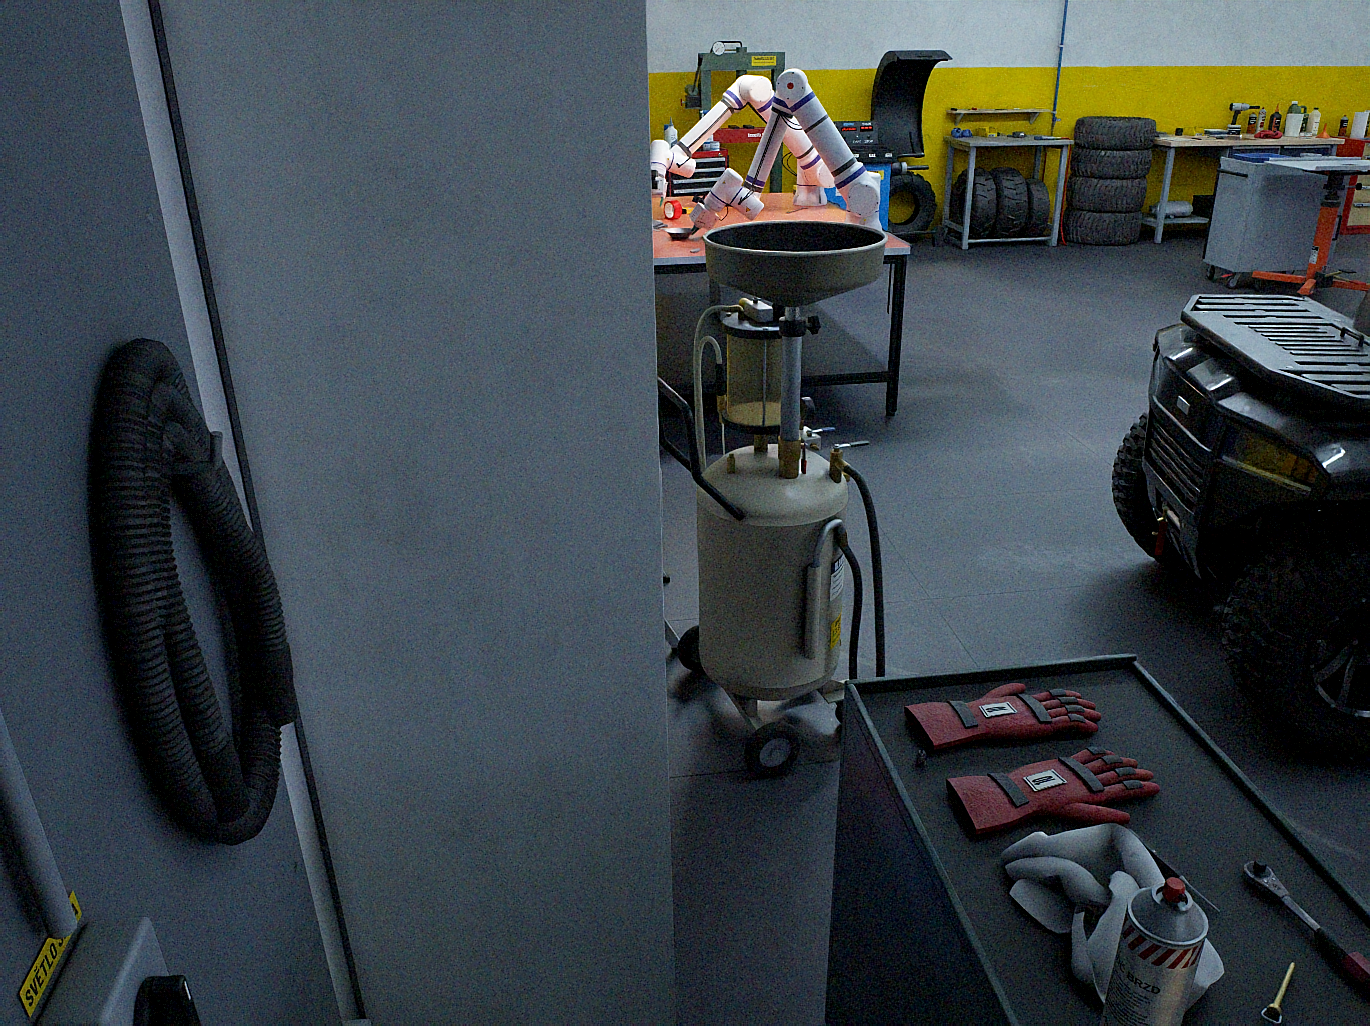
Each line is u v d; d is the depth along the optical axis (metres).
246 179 1.088
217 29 1.027
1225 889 1.171
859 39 8.746
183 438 0.860
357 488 1.245
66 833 0.686
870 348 6.236
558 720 1.419
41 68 0.720
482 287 1.167
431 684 1.369
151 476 0.795
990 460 4.585
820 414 5.172
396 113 1.081
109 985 0.647
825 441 4.830
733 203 4.962
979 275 8.061
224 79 1.046
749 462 2.593
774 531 2.481
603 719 1.428
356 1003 1.592
